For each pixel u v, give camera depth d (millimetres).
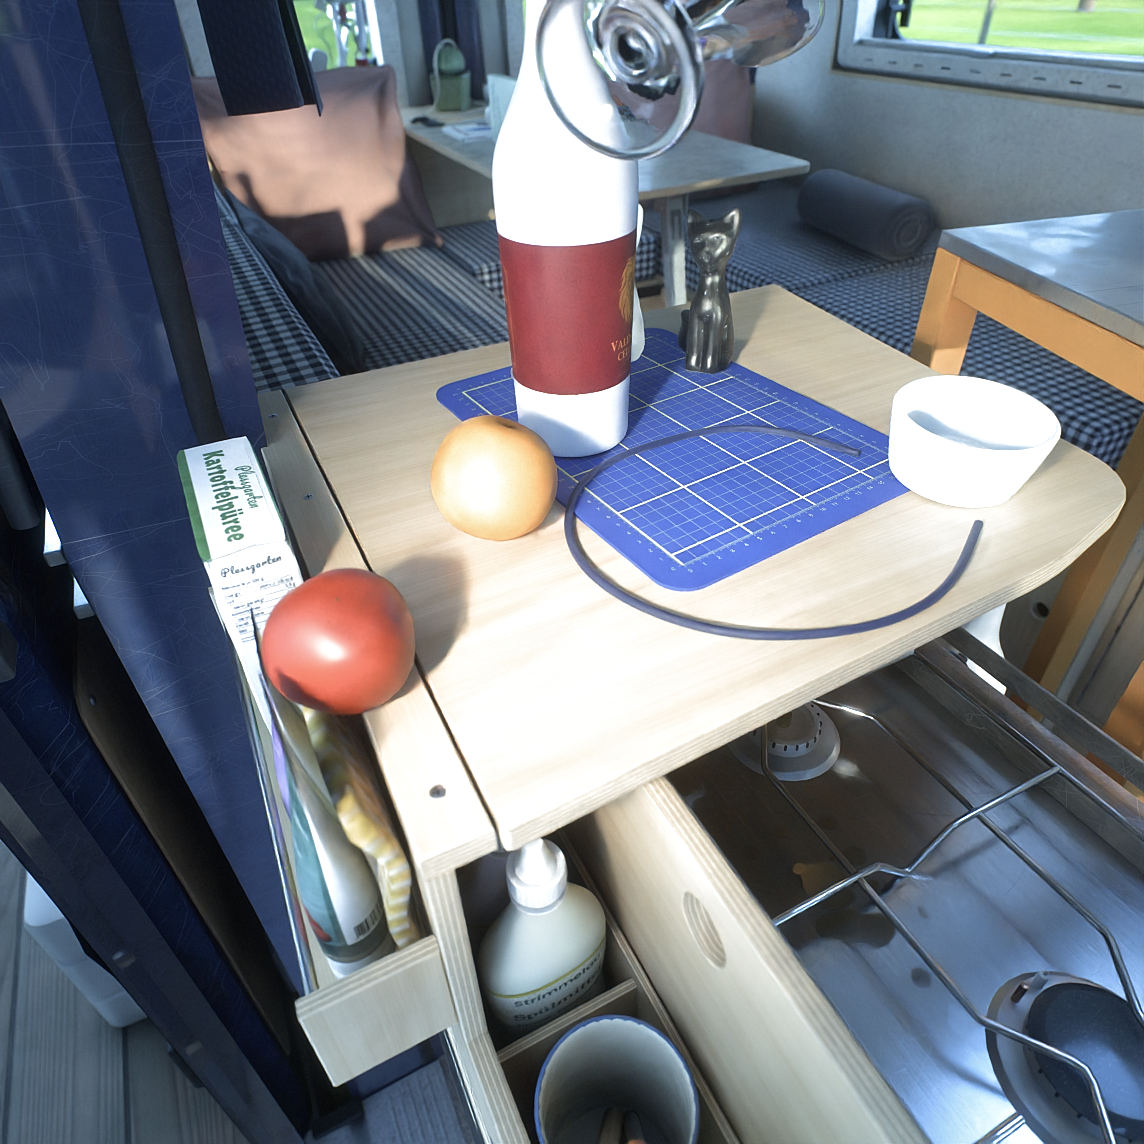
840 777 520
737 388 589
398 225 1894
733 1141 373
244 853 749
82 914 644
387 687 330
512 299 462
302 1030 1201
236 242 1053
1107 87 1567
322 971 395
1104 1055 369
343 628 317
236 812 715
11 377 454
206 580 577
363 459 525
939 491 457
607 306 454
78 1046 1189
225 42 678
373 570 431
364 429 558
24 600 580
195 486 433
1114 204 1612
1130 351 613
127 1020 1192
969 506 459
